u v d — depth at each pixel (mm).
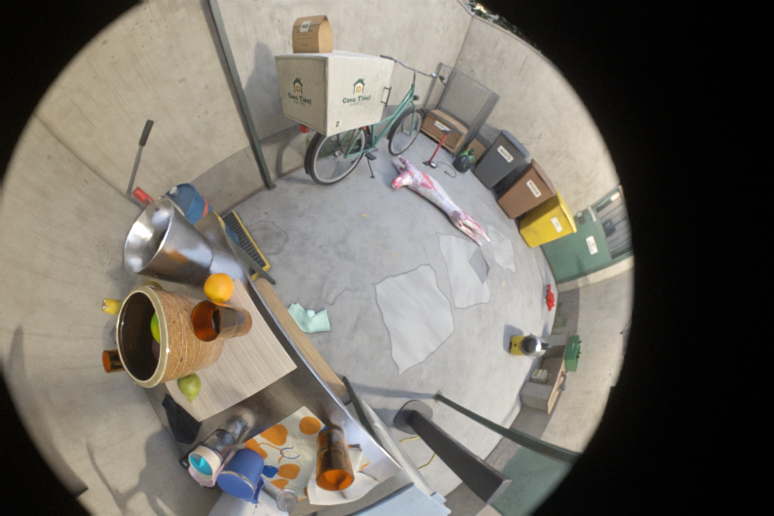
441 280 1175
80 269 242
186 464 199
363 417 503
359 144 1196
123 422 167
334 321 1143
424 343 1057
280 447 261
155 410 276
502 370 879
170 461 195
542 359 764
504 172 1050
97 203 370
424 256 1237
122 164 469
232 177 1180
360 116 635
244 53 377
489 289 1117
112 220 471
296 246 1302
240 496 142
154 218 279
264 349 324
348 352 1082
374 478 219
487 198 1422
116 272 425
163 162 680
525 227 1125
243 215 1412
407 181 1317
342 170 1513
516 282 1101
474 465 229
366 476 221
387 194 1414
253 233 1354
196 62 295
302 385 305
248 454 237
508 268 1154
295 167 1517
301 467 243
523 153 639
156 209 265
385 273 1215
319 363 872
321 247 1290
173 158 711
